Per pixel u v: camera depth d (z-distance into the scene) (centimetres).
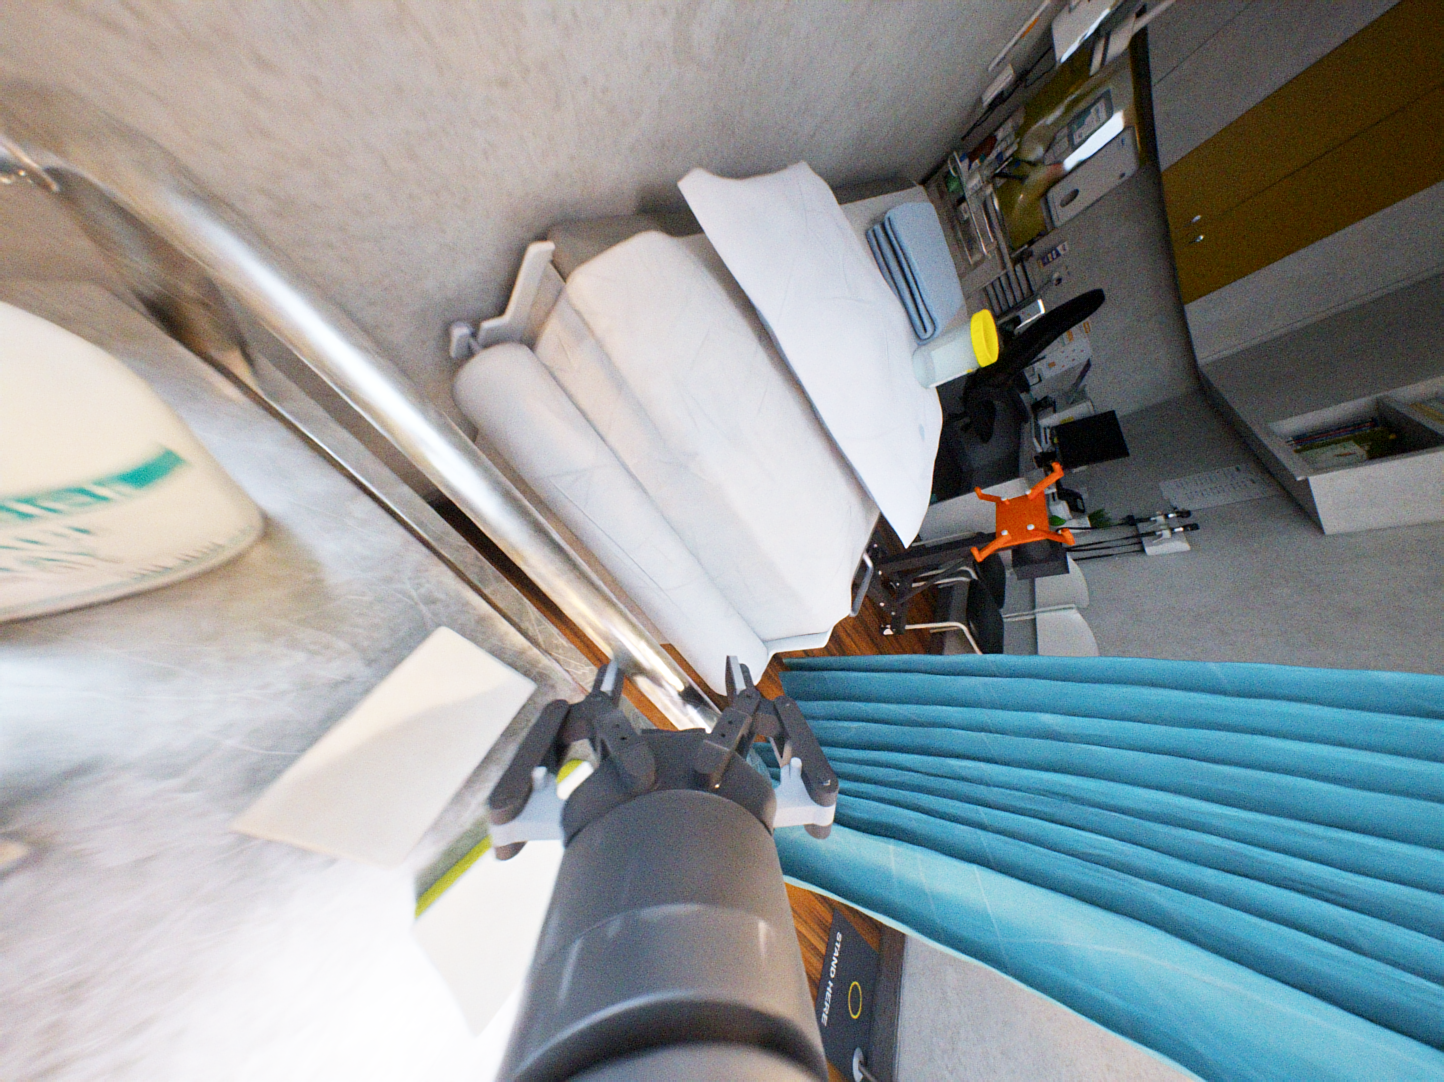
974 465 415.8
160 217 14.3
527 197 38.2
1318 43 218.8
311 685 20.0
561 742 18.8
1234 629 182.0
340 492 22.3
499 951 20.5
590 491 46.2
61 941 16.1
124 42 20.6
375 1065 19.4
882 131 96.7
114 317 19.6
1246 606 186.5
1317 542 193.4
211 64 22.0
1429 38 212.8
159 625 18.0
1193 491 245.0
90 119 14.1
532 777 15.1
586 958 8.5
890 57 69.8
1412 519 182.7
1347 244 241.7
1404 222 234.4
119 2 20.0
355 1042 19.2
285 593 20.2
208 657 18.5
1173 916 53.0
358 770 18.6
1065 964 56.3
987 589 224.3
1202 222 251.6
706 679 58.5
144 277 18.9
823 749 97.4
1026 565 169.6
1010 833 66.7
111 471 11.8
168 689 17.8
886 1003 154.9
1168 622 196.7
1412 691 57.3
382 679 21.6
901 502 55.0
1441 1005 43.5
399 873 20.6
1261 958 49.4
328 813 17.9
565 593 19.2
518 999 9.3
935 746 86.0
